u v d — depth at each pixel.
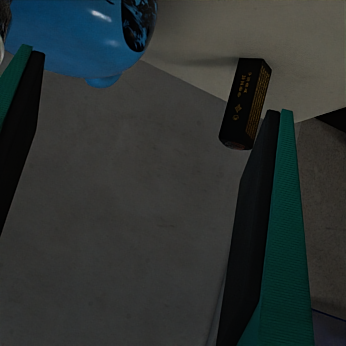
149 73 2.647
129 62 0.547
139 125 2.587
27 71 0.129
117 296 2.416
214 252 2.606
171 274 2.517
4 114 0.122
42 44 0.538
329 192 2.776
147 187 2.549
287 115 0.133
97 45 0.522
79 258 2.389
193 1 0.585
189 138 2.661
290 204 0.122
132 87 2.606
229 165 2.708
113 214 2.474
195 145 2.665
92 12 0.507
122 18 0.517
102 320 2.375
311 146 2.785
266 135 0.131
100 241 2.433
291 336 0.107
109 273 2.422
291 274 0.114
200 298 2.543
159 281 2.492
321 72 0.630
